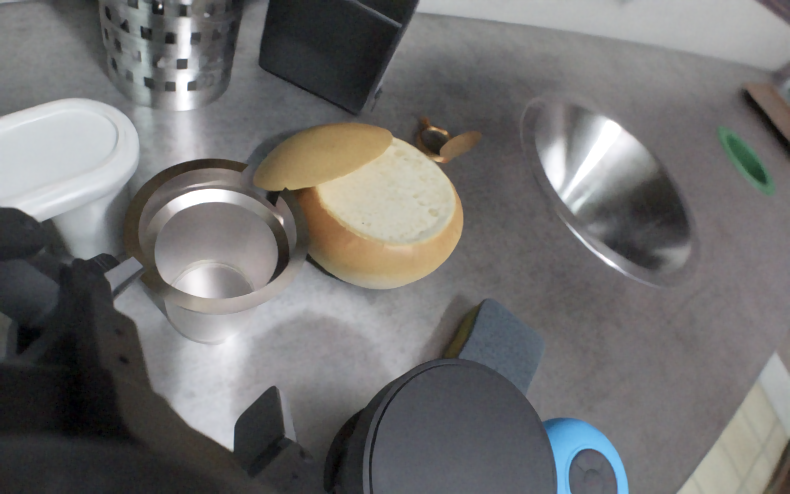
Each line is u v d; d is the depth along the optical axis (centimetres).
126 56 27.9
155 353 23.5
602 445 26.1
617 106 66.1
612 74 72.7
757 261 60.2
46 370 6.4
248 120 35.0
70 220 20.5
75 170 18.4
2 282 8.7
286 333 27.2
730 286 52.7
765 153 91.5
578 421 27.1
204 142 32.2
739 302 51.7
